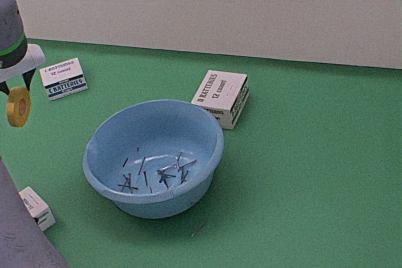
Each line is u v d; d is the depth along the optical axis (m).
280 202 1.377
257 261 1.273
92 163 1.387
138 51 1.881
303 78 1.677
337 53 1.678
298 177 1.423
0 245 0.823
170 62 1.817
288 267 1.252
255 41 1.739
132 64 1.836
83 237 1.384
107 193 1.293
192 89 1.711
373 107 1.556
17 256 0.834
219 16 1.720
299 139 1.511
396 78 1.624
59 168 1.556
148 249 1.334
